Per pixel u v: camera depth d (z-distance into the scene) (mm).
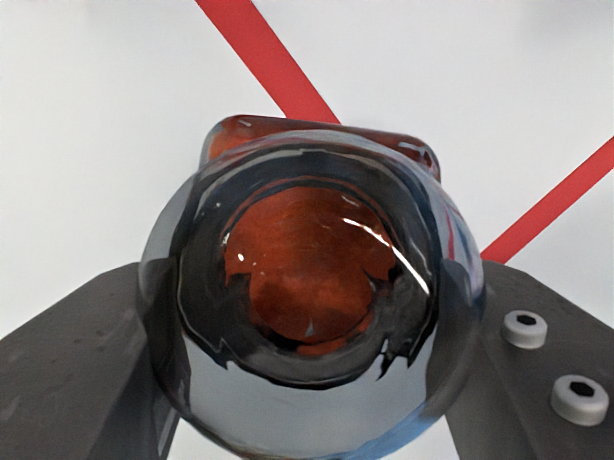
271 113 207
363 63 211
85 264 205
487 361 73
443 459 306
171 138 199
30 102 181
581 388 63
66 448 59
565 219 272
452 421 92
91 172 194
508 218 260
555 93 244
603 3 235
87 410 64
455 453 308
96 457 59
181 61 191
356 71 212
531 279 94
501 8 221
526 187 257
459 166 242
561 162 259
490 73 230
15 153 185
